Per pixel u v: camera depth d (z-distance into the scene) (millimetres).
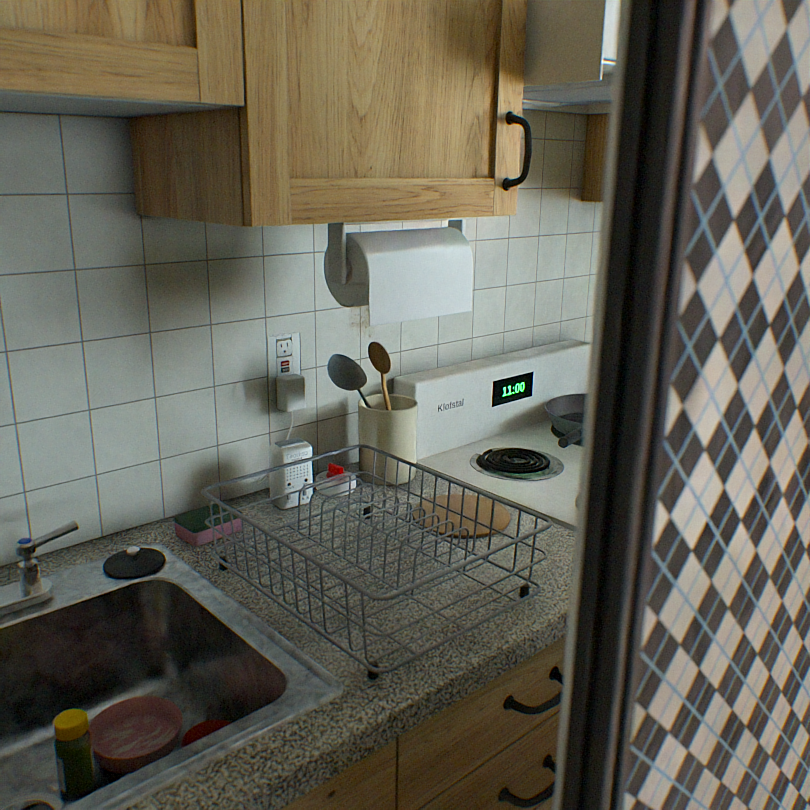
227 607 1088
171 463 1347
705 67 396
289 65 977
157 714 1119
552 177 1852
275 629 1042
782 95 523
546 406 1828
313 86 1006
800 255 599
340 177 1064
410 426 1498
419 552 1256
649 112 400
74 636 1107
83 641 1118
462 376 1676
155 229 1238
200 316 1323
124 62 838
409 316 1255
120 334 1238
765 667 752
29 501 1199
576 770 511
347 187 1066
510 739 1111
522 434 1804
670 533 551
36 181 1108
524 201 1804
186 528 1269
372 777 926
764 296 571
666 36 380
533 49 1236
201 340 1334
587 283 2037
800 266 604
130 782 778
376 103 1077
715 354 538
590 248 2012
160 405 1310
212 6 888
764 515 665
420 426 1624
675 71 380
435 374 1657
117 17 830
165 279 1268
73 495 1244
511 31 1206
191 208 1083
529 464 1589
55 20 792
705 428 552
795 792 924
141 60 849
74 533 1258
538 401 1875
